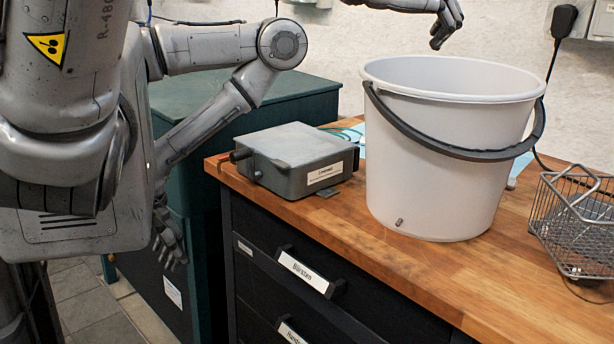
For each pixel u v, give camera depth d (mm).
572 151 1072
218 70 1433
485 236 752
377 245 721
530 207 844
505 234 759
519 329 563
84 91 332
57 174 357
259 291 1033
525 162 1031
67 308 1763
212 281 1305
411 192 702
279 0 1537
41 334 714
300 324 941
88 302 1797
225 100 832
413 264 678
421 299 637
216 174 982
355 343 820
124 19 320
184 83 1281
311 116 1289
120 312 1752
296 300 928
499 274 661
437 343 674
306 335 935
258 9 1793
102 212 534
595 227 748
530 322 575
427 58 846
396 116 643
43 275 735
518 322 574
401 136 672
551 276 660
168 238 918
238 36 804
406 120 655
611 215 749
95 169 377
